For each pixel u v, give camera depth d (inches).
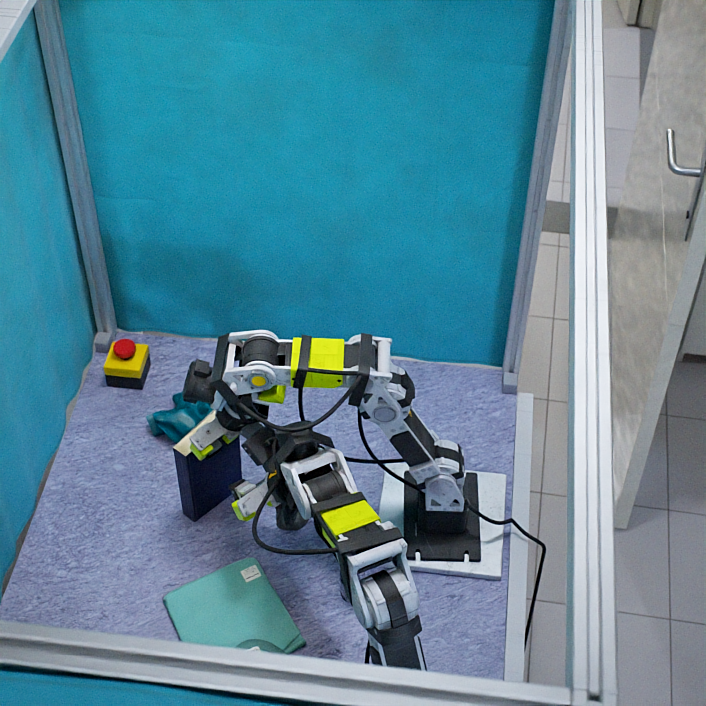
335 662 31.39
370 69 75.01
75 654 31.77
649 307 109.11
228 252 87.34
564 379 131.46
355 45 73.96
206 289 90.27
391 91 75.78
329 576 79.36
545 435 126.12
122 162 82.63
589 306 40.85
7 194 72.63
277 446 73.45
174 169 82.52
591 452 36.56
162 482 84.45
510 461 86.03
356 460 77.36
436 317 89.18
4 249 72.89
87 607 77.60
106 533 81.49
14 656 31.42
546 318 137.80
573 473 35.72
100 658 31.44
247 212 84.56
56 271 82.47
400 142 78.45
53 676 31.08
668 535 117.72
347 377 70.28
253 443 72.84
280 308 90.64
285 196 82.98
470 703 30.68
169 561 80.03
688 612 111.86
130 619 77.03
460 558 79.36
